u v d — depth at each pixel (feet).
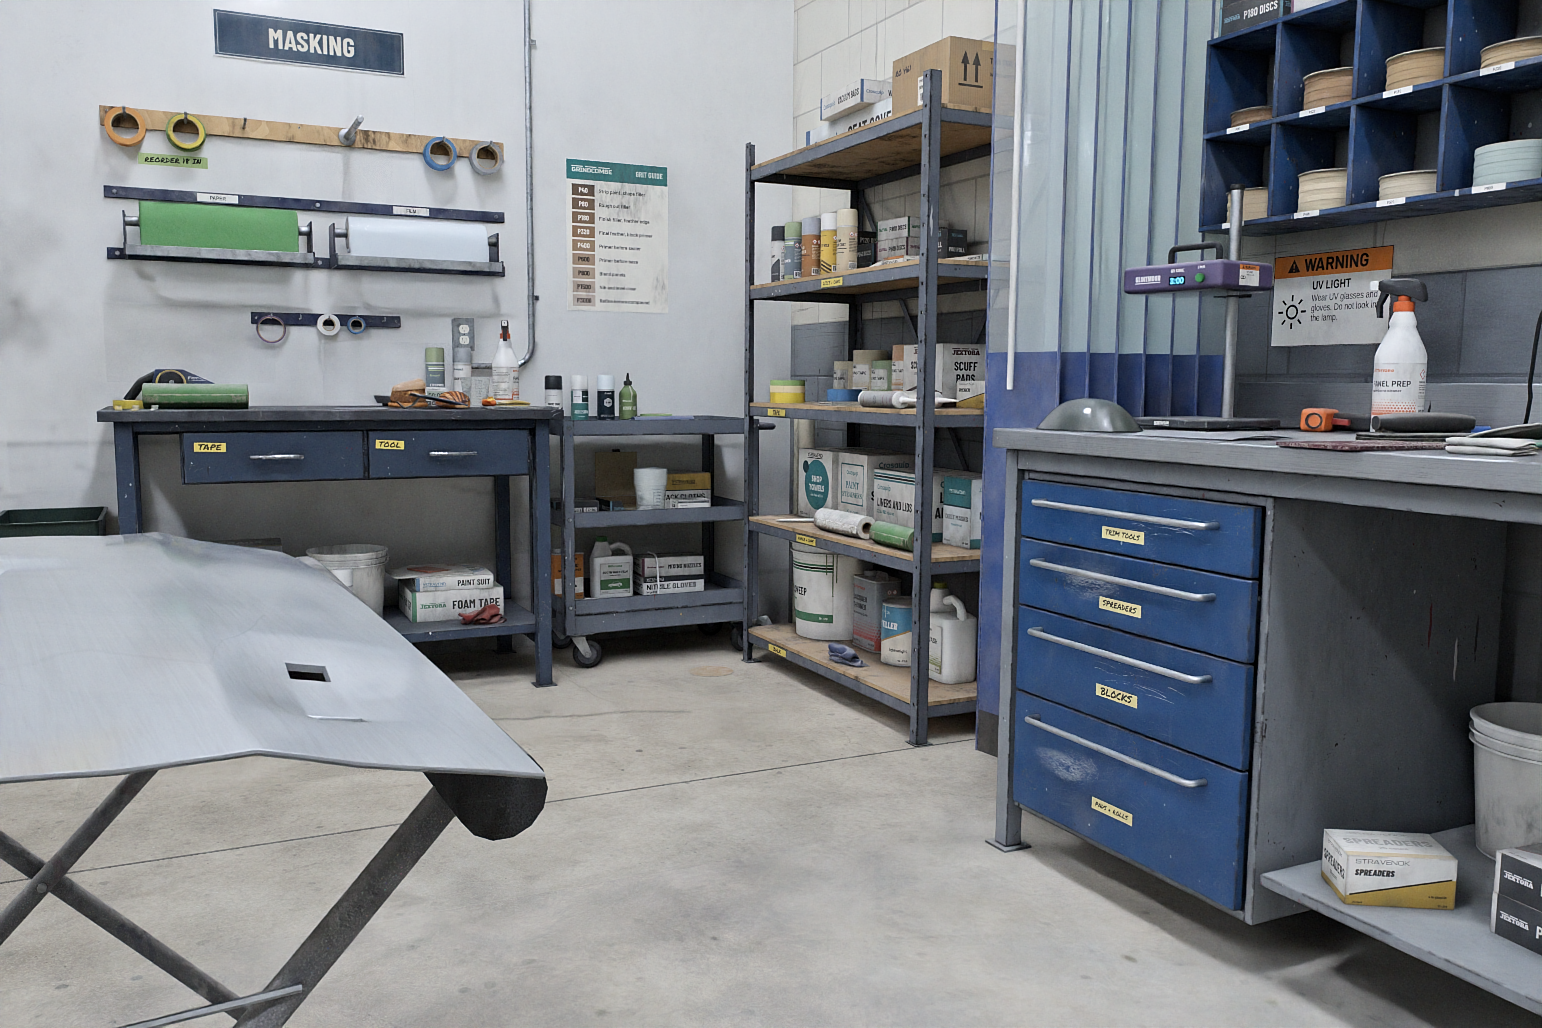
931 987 6.599
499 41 14.106
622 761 10.471
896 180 13.540
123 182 12.589
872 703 12.425
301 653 2.970
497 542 14.426
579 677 13.416
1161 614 7.058
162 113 12.634
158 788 9.692
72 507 12.638
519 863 8.246
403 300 13.932
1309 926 7.379
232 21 12.865
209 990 5.104
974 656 11.697
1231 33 8.530
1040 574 8.037
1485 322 7.613
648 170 15.045
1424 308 7.979
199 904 7.566
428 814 2.676
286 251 12.792
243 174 13.073
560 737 11.159
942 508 11.916
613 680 13.294
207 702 2.352
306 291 13.469
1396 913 6.046
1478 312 7.651
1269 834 6.626
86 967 6.749
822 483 13.680
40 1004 6.348
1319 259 8.683
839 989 6.569
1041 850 8.547
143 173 12.660
